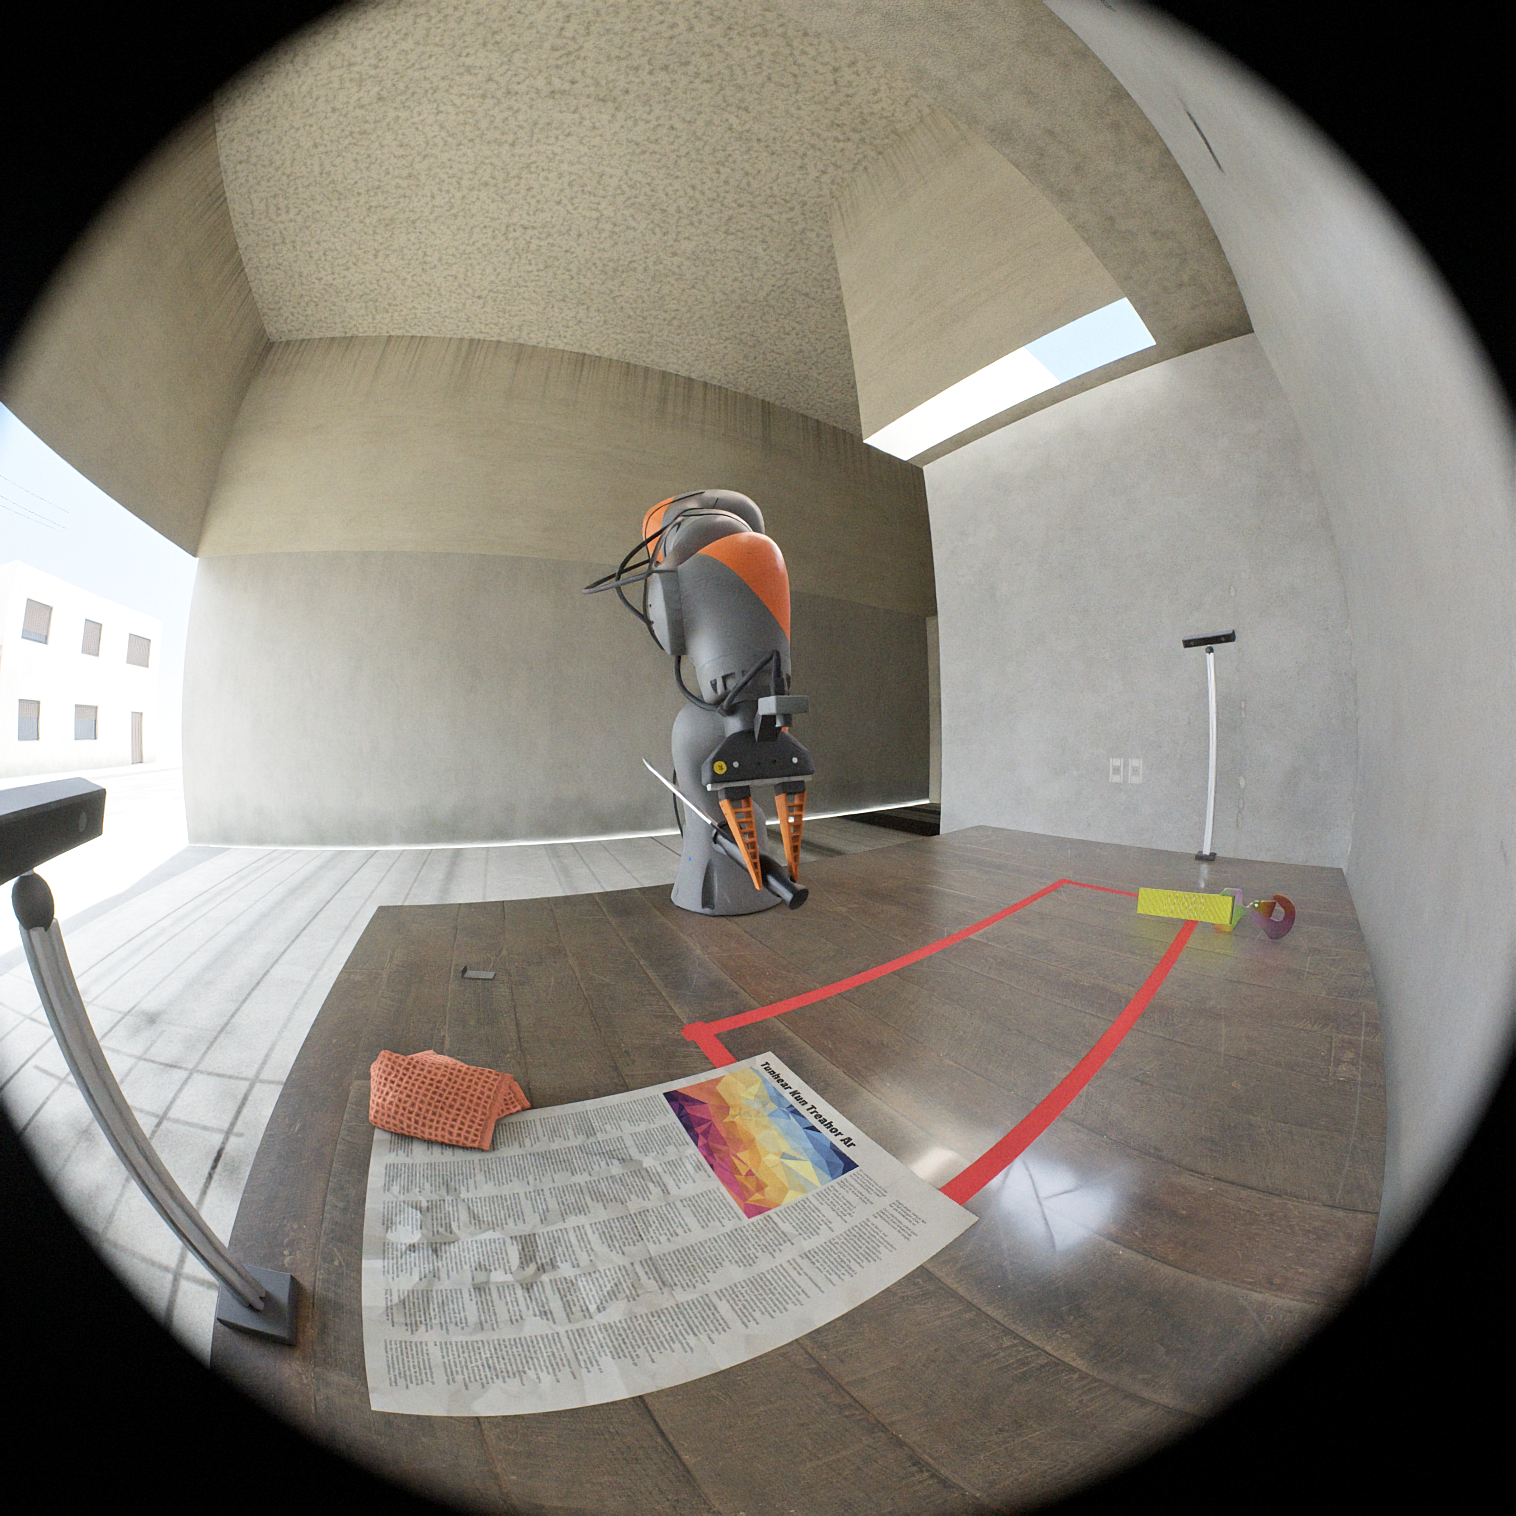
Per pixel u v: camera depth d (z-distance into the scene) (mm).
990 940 716
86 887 1137
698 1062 449
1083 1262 137
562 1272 172
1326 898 482
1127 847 1166
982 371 3695
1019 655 2352
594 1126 334
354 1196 174
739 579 488
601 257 3344
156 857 2194
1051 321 1503
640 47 957
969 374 2002
